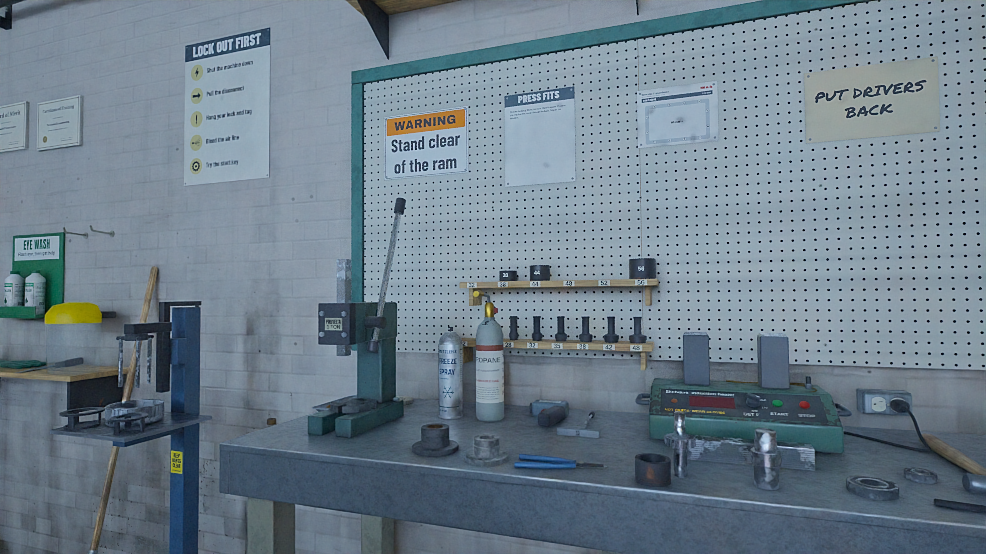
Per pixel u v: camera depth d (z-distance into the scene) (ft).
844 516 2.662
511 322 5.078
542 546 5.200
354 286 5.871
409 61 5.724
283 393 6.286
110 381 7.020
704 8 4.846
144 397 7.034
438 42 5.738
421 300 5.625
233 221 6.616
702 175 4.733
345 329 4.207
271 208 6.424
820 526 2.697
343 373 6.017
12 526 7.847
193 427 5.766
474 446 3.516
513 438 4.058
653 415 3.937
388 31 5.940
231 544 6.479
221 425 6.585
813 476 3.166
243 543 6.419
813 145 4.450
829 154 4.409
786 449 3.320
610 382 5.029
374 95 5.891
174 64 7.028
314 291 6.181
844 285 4.346
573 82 5.147
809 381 4.036
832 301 4.371
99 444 7.290
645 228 4.883
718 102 4.706
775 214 4.530
